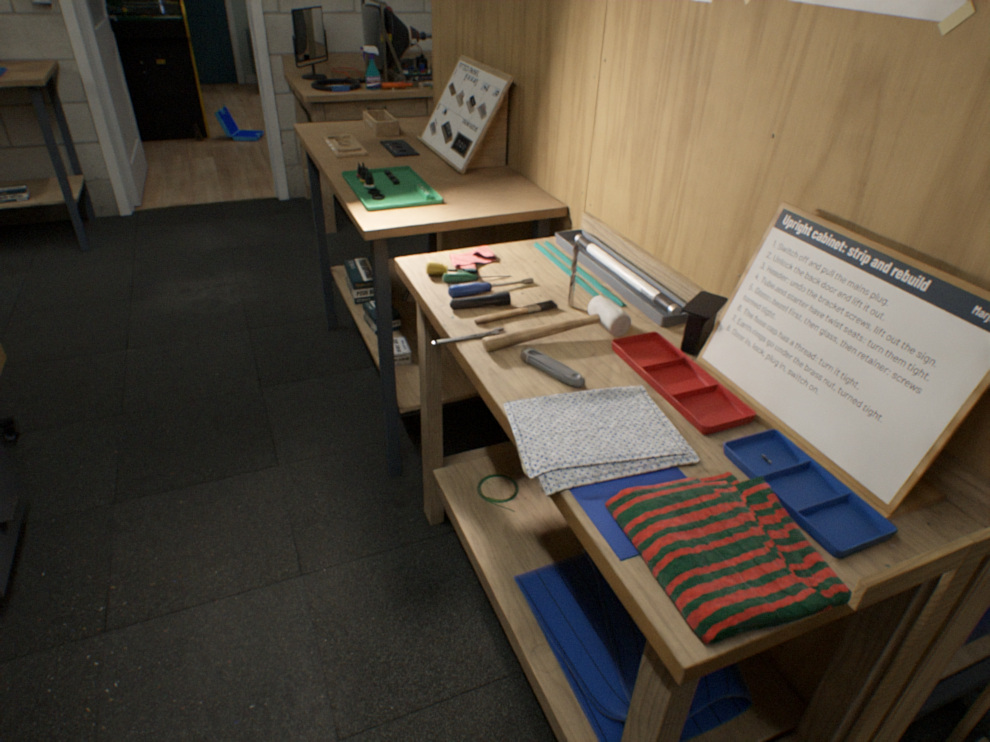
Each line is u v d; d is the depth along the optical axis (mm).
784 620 773
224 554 1940
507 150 2232
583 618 1505
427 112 3893
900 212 987
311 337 2994
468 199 1932
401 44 3804
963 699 1636
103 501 2102
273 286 3410
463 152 2151
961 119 884
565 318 1424
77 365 2743
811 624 821
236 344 2922
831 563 878
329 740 1503
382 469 2270
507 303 1454
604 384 1216
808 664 1351
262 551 1954
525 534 1741
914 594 1033
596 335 1367
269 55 4049
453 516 1818
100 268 3522
